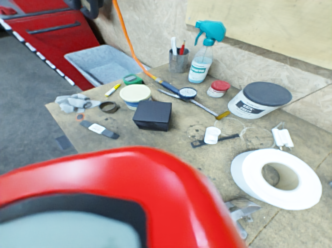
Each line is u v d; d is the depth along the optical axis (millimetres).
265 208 268
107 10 718
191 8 381
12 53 2220
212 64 494
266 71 378
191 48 507
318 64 281
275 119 403
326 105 338
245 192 285
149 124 321
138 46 772
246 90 341
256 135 369
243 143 354
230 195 281
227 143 354
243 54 388
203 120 400
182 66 509
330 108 336
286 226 251
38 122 1373
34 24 766
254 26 310
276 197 237
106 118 403
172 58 475
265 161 276
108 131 360
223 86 418
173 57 468
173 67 515
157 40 612
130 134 370
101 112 417
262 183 251
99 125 388
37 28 787
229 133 373
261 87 350
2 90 1667
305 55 285
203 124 391
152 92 474
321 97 332
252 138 363
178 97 442
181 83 505
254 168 268
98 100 449
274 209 267
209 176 304
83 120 382
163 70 555
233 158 330
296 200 234
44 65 2007
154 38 617
